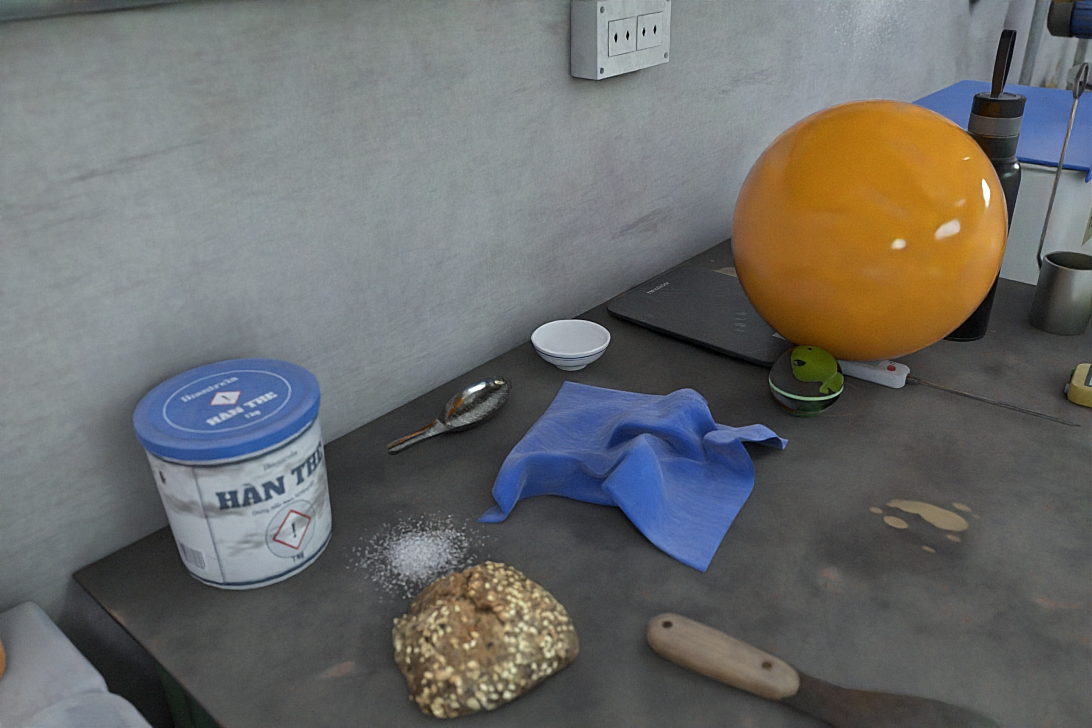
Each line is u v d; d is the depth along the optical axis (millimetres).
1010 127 852
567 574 643
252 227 687
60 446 626
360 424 831
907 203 729
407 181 787
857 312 765
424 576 645
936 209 730
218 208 662
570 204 965
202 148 639
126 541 686
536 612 560
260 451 589
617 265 1064
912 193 730
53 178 571
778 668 542
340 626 603
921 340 793
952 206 733
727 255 1182
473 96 815
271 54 657
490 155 854
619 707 538
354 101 722
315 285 747
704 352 940
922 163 736
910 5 1464
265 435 583
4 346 579
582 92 925
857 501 709
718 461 746
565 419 813
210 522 605
